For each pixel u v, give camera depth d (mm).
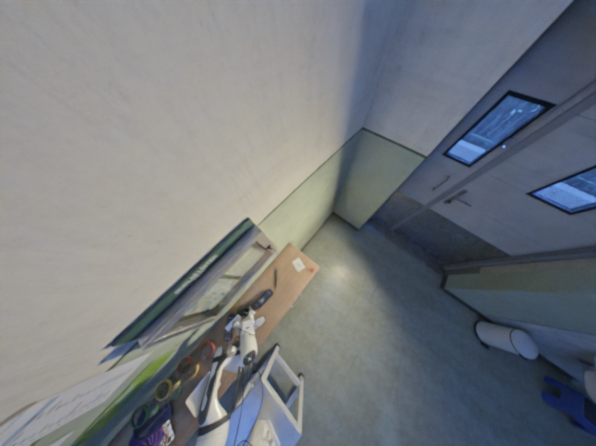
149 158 224
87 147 169
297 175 662
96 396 426
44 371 268
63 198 176
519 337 1239
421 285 1793
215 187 357
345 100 597
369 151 1085
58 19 116
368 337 1551
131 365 479
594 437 1172
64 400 340
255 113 324
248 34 228
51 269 201
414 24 535
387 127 880
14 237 161
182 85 205
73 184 176
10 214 151
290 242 1273
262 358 1464
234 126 304
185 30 176
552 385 1339
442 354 1473
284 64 306
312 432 1221
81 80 141
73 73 136
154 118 202
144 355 507
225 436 483
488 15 429
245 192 456
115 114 172
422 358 1461
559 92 583
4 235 154
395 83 703
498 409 1272
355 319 1631
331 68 423
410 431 1219
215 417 495
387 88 739
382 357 1469
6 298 180
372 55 550
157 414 718
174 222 322
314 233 2024
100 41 137
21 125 129
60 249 198
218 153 312
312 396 1332
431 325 1596
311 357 1472
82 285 244
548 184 790
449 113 654
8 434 274
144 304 382
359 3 356
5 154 131
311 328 1591
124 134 188
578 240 863
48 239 184
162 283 393
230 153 335
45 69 124
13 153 134
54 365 278
